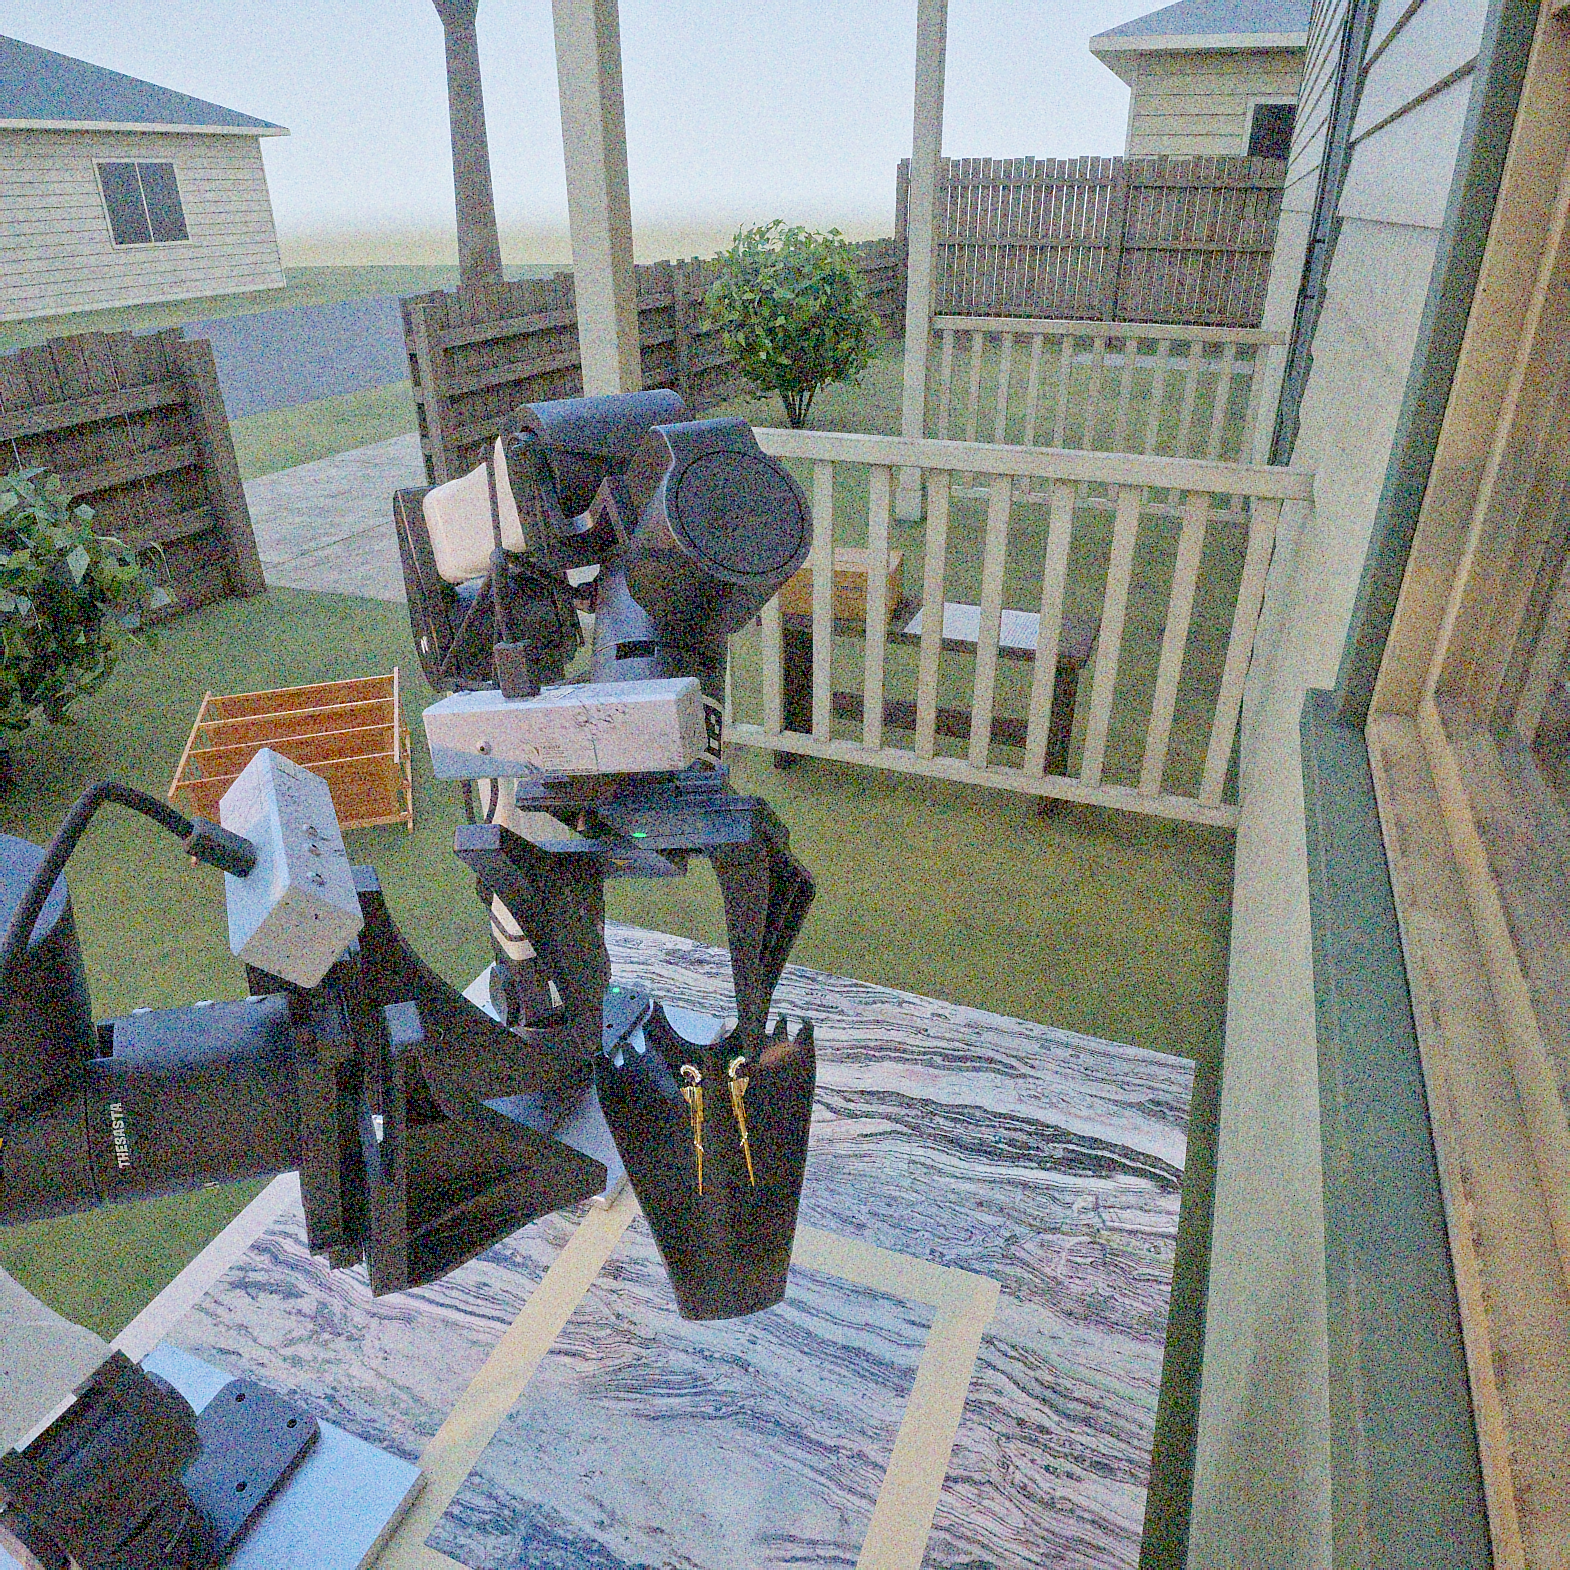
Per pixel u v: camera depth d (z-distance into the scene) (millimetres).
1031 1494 588
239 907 283
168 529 3832
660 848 428
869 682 2510
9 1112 271
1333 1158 645
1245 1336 1052
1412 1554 432
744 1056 444
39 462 3387
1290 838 1416
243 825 313
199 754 2533
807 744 2641
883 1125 833
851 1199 771
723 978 993
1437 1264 557
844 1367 658
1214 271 10284
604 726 341
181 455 3826
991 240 10854
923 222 4406
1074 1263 721
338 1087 355
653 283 6787
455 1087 332
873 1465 604
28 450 3346
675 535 366
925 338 4617
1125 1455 606
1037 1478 596
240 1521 554
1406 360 1120
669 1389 646
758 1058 442
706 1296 440
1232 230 10069
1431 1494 453
